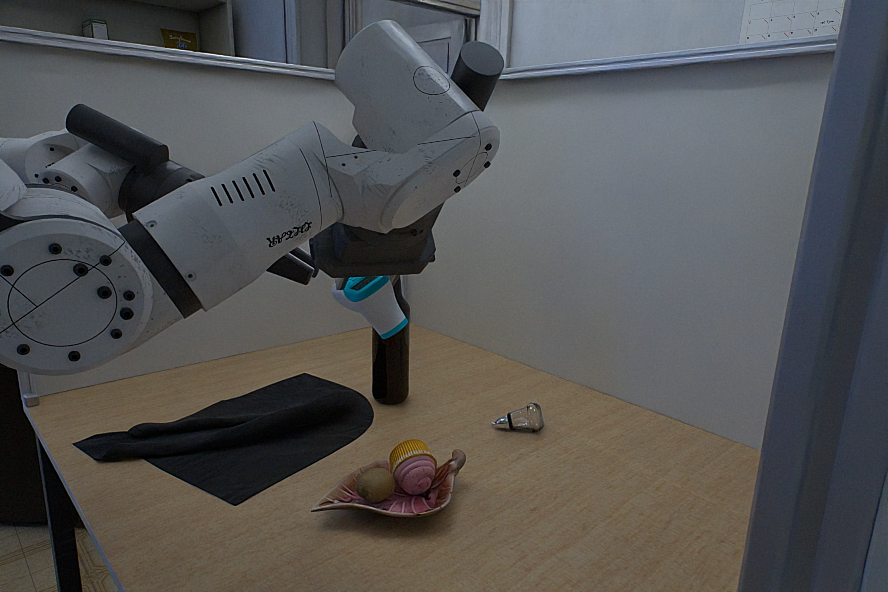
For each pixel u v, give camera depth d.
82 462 0.876
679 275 1.026
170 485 0.823
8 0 2.311
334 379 1.205
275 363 1.283
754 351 0.953
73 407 1.051
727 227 0.955
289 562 0.679
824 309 0.109
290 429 0.960
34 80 0.993
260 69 1.214
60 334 0.291
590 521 0.770
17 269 0.273
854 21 0.100
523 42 1.496
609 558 0.702
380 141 0.441
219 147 1.211
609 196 1.103
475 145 0.406
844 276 0.109
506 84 1.243
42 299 0.282
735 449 0.971
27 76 0.986
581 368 1.208
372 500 0.758
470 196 1.369
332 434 0.975
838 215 0.105
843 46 0.101
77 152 0.650
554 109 1.165
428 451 0.800
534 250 1.253
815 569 0.118
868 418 0.107
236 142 1.231
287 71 1.252
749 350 0.958
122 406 1.060
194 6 2.624
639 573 0.679
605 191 1.108
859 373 0.107
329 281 1.450
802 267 0.111
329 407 0.991
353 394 1.049
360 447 0.939
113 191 0.654
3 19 2.312
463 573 0.670
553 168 1.186
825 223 0.107
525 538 0.732
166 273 0.341
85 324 0.296
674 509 0.802
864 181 0.105
